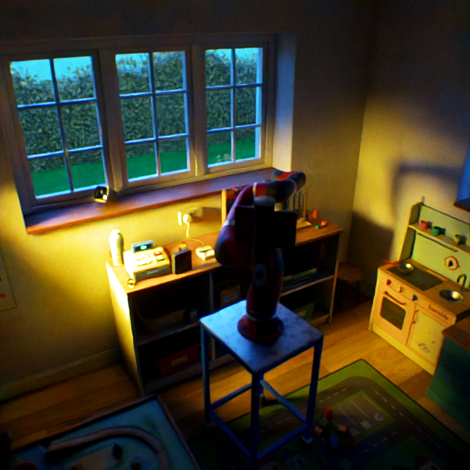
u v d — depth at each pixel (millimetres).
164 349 2715
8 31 1865
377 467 2148
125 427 1821
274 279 1819
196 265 2462
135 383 2620
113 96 2414
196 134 2762
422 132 2743
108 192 2456
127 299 2248
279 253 1856
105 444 1753
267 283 1800
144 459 1693
